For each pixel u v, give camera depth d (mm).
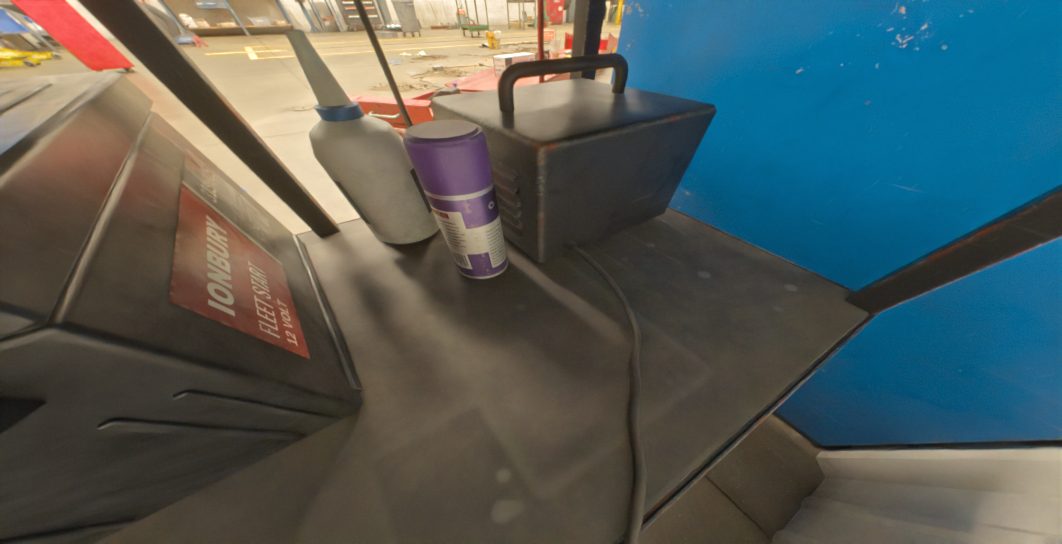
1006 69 208
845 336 272
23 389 86
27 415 87
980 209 251
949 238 274
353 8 7904
